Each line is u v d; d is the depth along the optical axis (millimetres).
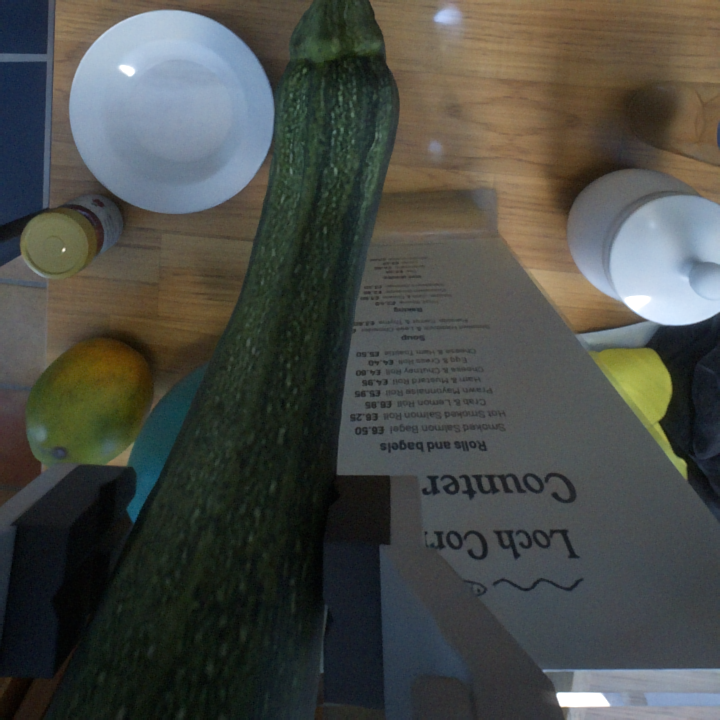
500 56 297
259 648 53
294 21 300
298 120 94
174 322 320
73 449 261
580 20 294
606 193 259
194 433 68
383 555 56
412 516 62
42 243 270
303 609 58
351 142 91
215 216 313
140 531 61
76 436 260
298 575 59
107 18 303
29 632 59
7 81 858
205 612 53
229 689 50
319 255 83
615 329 307
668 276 229
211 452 65
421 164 305
